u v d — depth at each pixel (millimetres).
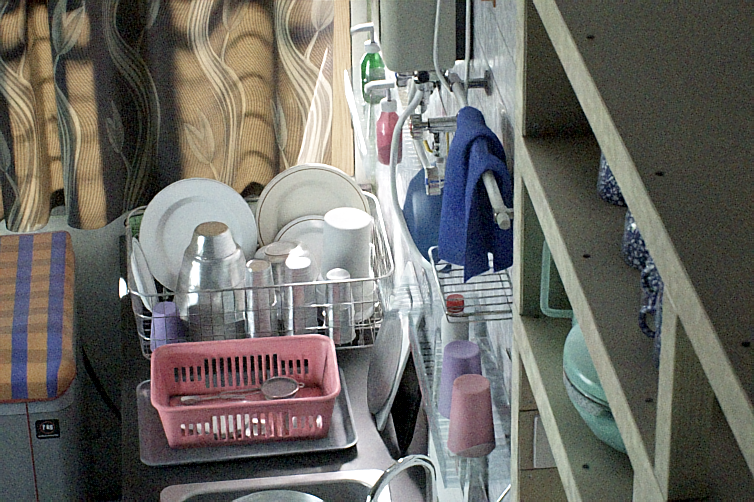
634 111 2161
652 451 2092
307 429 4441
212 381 4609
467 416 3220
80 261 5301
